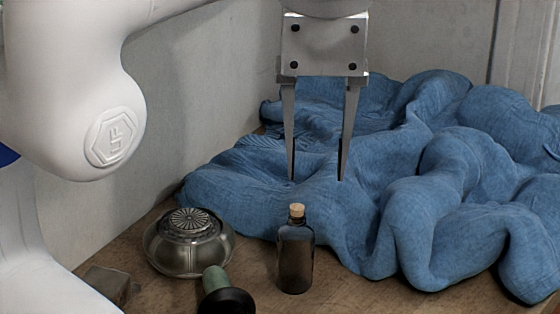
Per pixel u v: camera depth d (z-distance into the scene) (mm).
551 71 1632
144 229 1494
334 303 1393
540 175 1524
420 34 1704
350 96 1010
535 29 1597
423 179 1442
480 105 1581
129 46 1394
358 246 1452
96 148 809
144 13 798
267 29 1638
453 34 1677
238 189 1505
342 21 955
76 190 1393
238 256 1457
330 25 957
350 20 955
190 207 1514
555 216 1497
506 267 1383
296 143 1591
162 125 1498
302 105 1642
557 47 1622
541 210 1495
